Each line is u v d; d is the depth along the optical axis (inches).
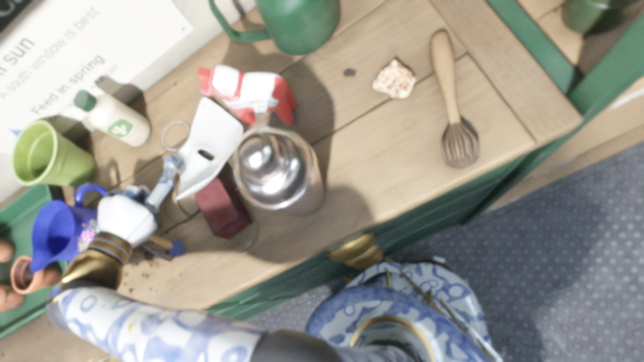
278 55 22.41
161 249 24.11
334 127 20.31
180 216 23.83
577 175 42.96
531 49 17.56
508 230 45.05
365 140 19.50
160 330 11.61
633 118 26.49
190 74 25.10
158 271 23.97
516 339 43.25
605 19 15.57
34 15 18.96
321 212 19.96
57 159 23.69
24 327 28.60
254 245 21.36
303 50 21.02
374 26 20.14
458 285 37.74
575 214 42.55
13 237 30.46
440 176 17.75
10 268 30.07
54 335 27.12
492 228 45.77
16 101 23.27
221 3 22.75
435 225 35.95
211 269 22.34
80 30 20.65
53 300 17.10
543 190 44.13
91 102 21.39
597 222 41.63
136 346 12.06
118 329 13.29
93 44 21.74
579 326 41.05
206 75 18.48
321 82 21.00
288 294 42.52
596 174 42.25
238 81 18.78
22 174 25.03
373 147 19.27
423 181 18.03
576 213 42.52
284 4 18.01
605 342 39.97
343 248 24.29
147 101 26.42
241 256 21.61
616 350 39.51
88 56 22.34
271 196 14.35
